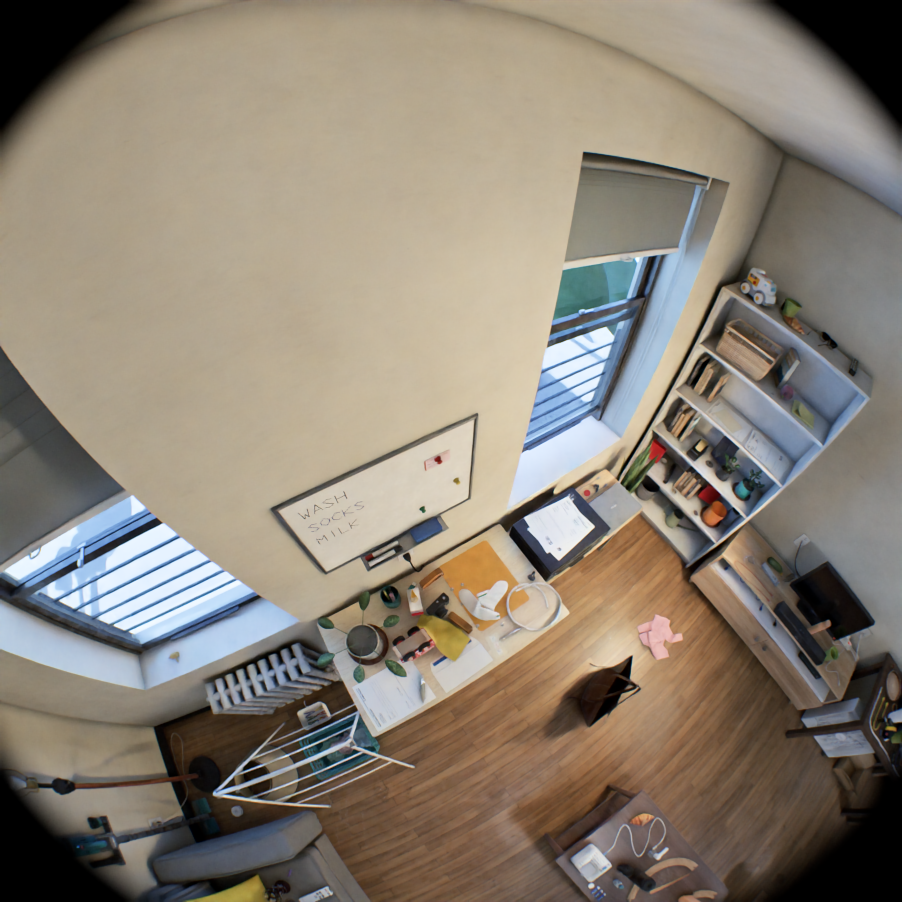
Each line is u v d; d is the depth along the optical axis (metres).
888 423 0.980
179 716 1.502
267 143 0.335
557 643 2.028
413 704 1.233
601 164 0.702
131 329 0.391
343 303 0.583
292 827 1.008
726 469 1.855
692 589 2.193
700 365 1.783
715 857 0.971
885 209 0.618
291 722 1.678
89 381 0.388
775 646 1.571
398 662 1.343
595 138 0.560
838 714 1.157
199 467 0.628
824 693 1.270
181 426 0.548
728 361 1.531
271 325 0.534
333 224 0.473
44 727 0.686
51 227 0.227
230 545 0.831
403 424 0.897
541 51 0.376
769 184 1.012
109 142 0.212
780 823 0.979
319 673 1.500
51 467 0.491
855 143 0.285
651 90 0.501
